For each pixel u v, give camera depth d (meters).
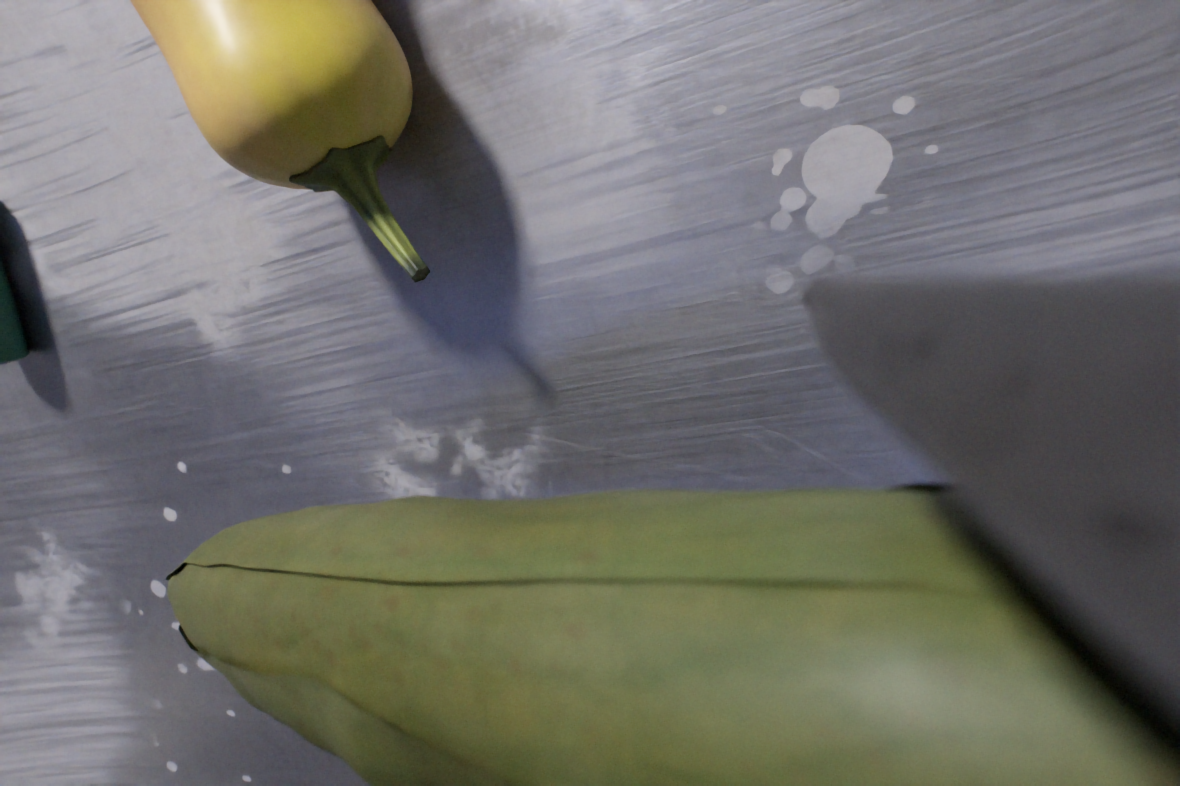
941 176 0.122
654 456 0.157
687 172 0.136
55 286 0.206
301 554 0.088
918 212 0.125
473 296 0.160
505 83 0.143
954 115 0.119
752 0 0.124
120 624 0.246
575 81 0.138
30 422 0.228
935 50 0.117
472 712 0.062
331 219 0.167
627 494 0.071
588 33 0.135
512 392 0.164
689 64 0.130
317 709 0.082
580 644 0.055
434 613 0.068
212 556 0.111
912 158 0.123
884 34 0.119
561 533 0.064
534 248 0.152
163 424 0.208
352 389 0.180
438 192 0.156
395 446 0.181
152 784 0.267
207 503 0.212
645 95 0.135
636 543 0.058
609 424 0.158
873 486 0.142
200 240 0.183
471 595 0.066
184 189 0.180
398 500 0.093
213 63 0.118
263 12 0.119
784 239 0.134
